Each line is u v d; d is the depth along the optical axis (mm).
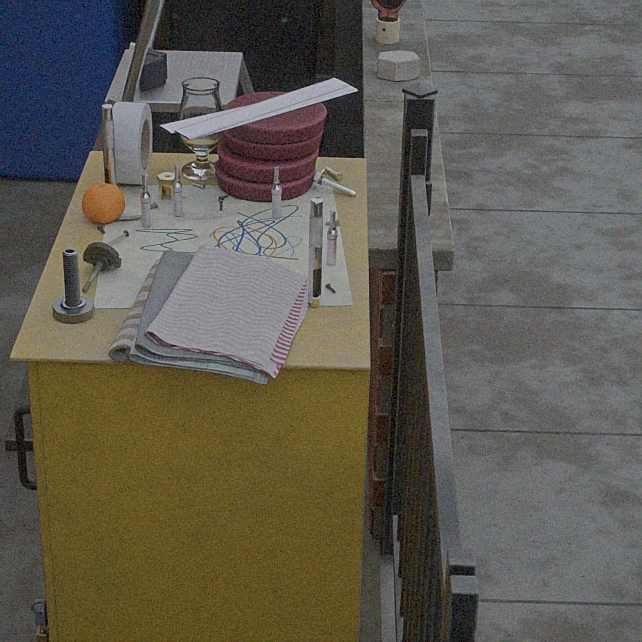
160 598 2014
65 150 4493
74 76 4363
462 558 1550
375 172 3057
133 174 2232
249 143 2205
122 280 2009
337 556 1977
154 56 3096
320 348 1866
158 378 1854
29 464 3269
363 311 1952
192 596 2012
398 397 2799
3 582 2920
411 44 3758
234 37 4295
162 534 1965
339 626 2032
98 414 1880
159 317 1852
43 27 4289
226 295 1920
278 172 2154
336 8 4855
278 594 2008
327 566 1985
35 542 3031
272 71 4353
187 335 1829
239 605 2018
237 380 1854
